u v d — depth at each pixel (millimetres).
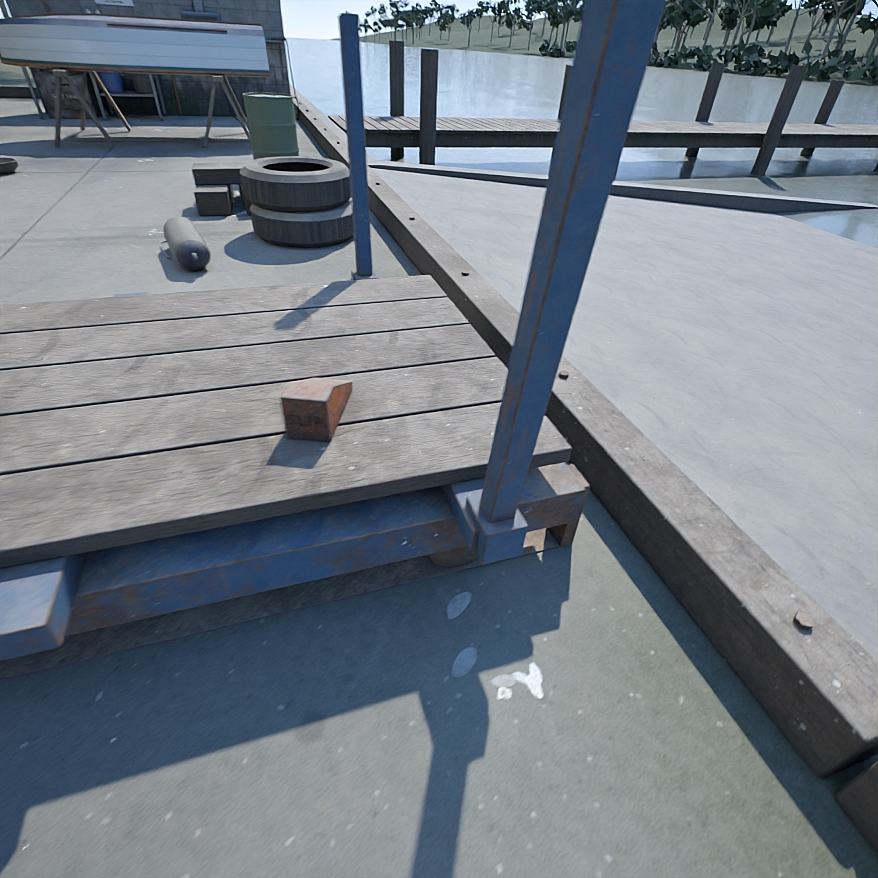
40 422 1021
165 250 2796
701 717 946
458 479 987
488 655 1023
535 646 1044
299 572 962
